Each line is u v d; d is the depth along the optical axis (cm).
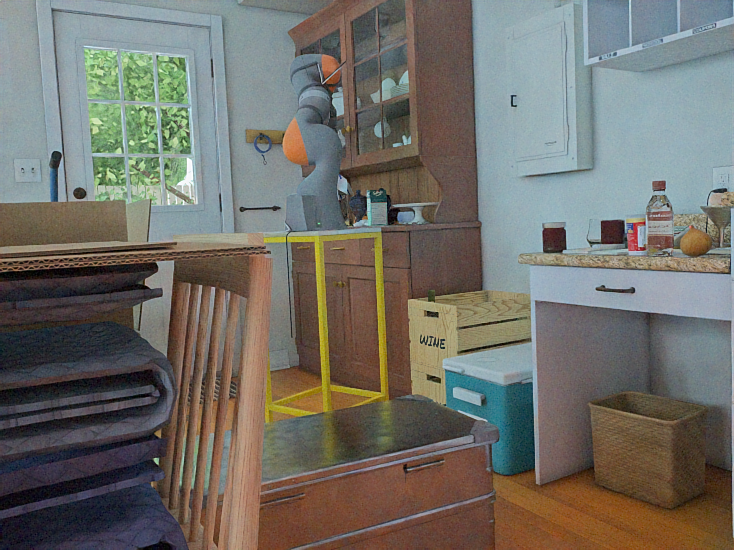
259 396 73.9
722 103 211.4
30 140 330.1
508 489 211.8
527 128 270.6
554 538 178.6
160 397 75.0
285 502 139.9
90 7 340.6
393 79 365.6
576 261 188.7
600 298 185.0
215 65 376.0
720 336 217.9
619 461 203.6
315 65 286.7
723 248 185.5
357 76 382.4
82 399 69.2
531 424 225.3
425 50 295.8
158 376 75.3
